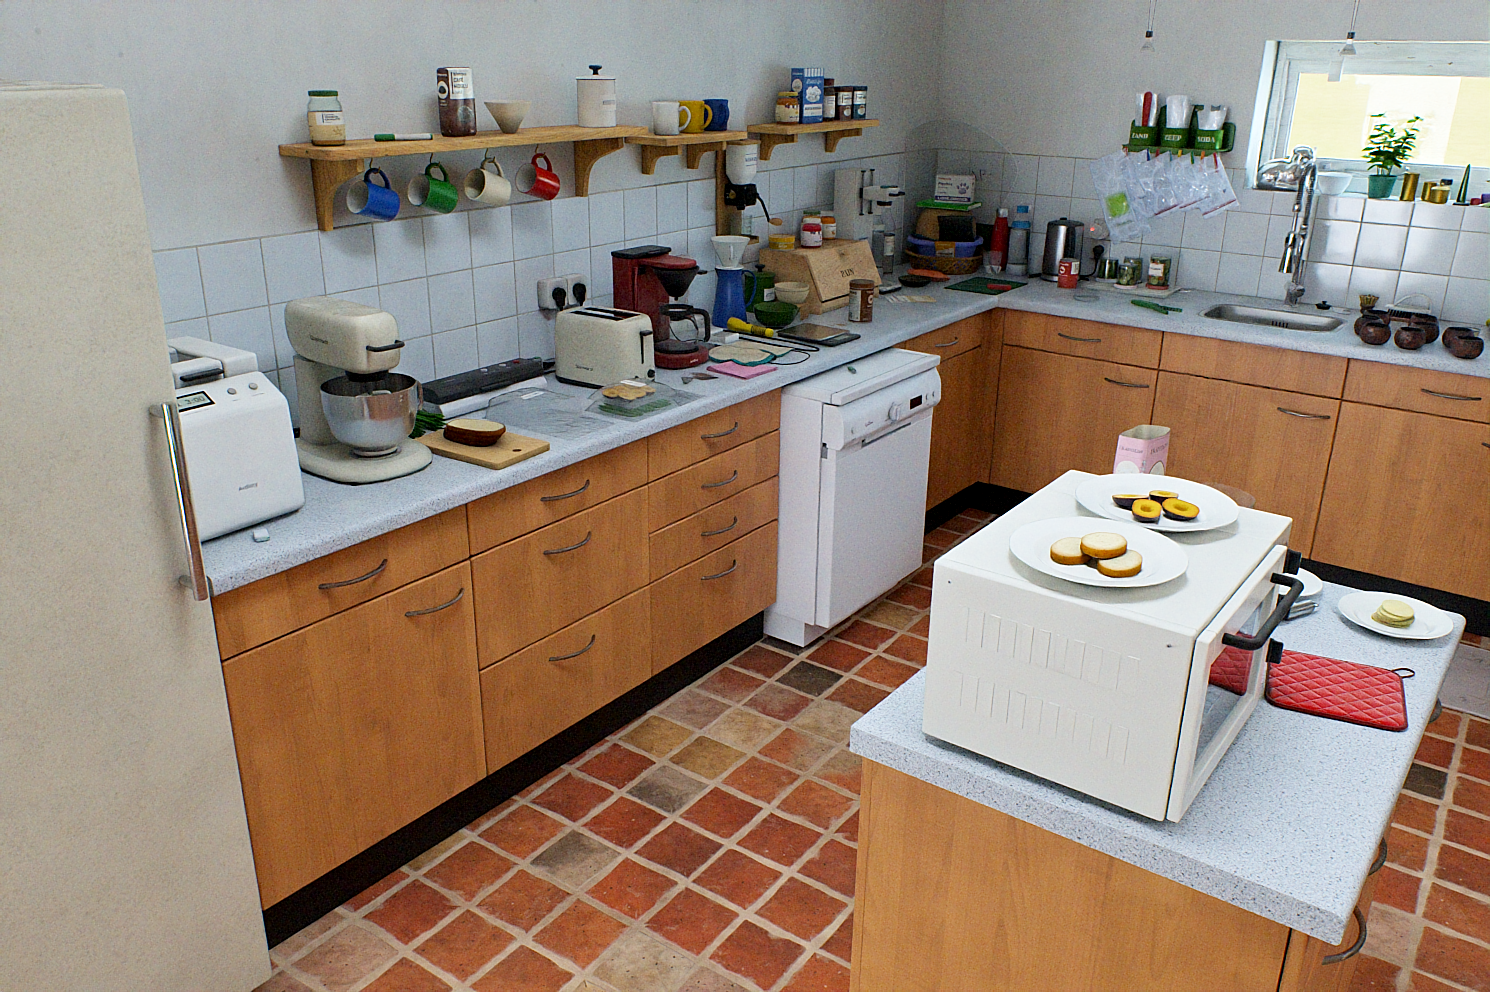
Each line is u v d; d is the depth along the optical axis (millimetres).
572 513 2880
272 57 2643
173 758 2081
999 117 4916
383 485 2536
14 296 1708
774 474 3566
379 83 2874
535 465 2690
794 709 3422
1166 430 2196
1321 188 4313
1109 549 1492
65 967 2006
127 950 2093
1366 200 4193
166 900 2134
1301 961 1374
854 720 3371
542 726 2968
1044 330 4437
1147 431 2220
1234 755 1605
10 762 1854
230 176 2627
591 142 3382
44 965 1975
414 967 2461
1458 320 4129
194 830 2148
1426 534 3849
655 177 3741
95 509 1871
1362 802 1508
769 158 4140
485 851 2814
